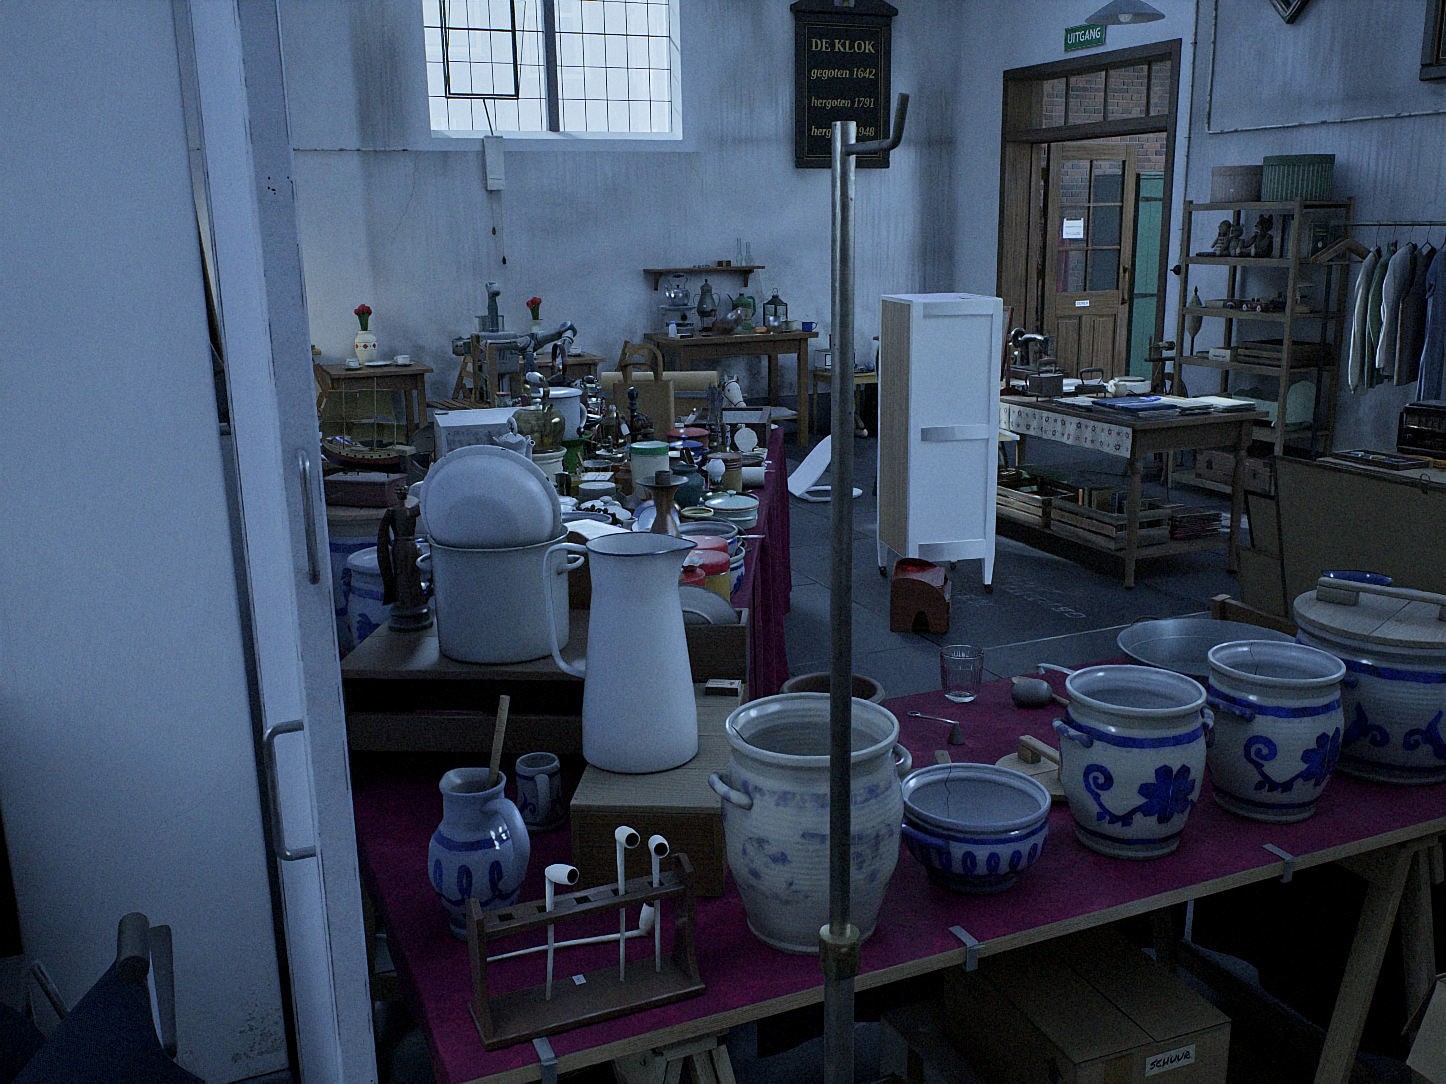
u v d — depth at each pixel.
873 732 1.655
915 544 5.673
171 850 2.100
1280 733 1.854
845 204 0.972
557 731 2.051
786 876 1.539
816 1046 2.656
